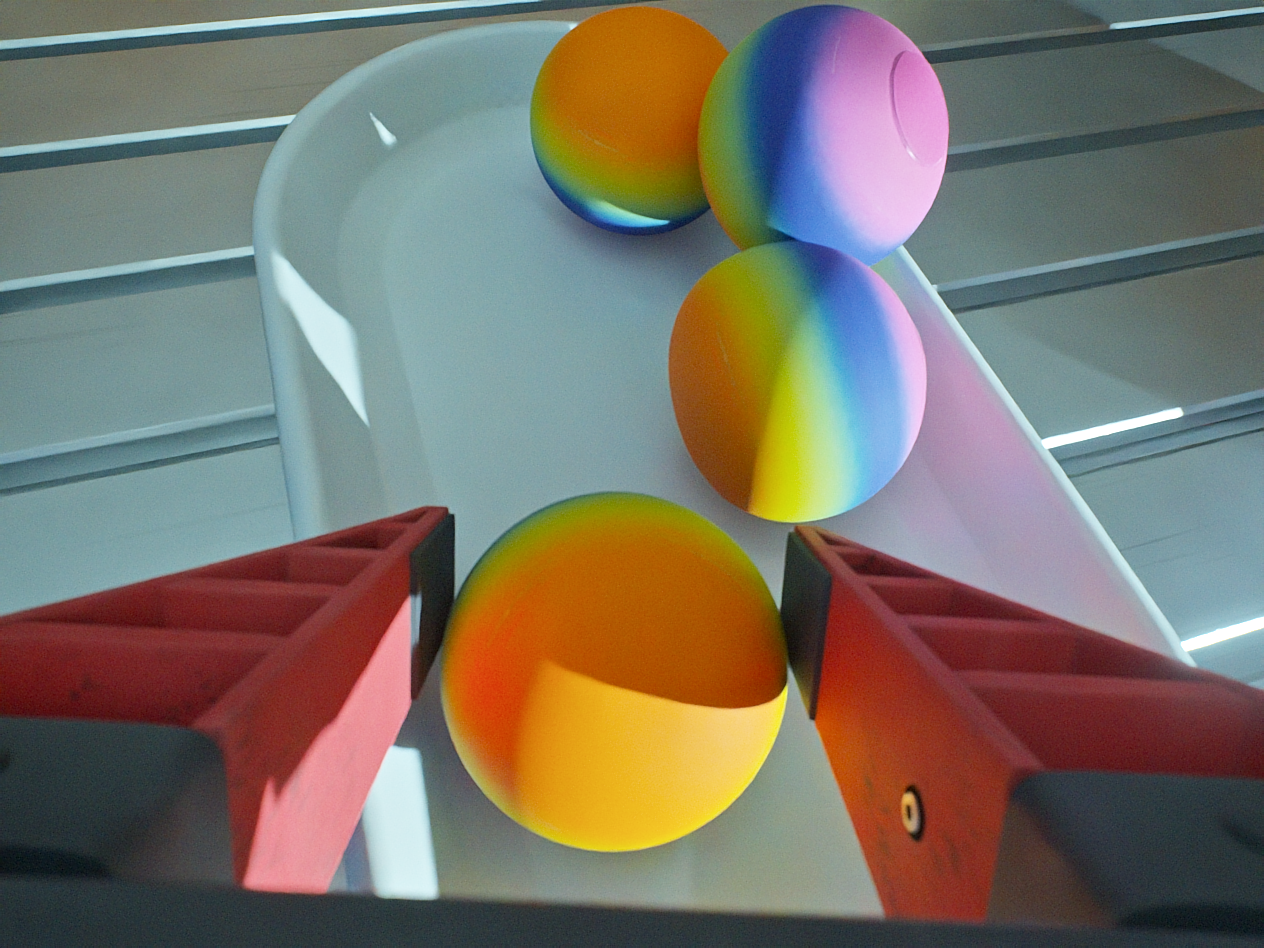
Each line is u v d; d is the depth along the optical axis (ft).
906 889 0.240
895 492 0.557
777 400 0.416
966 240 0.753
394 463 0.532
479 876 0.405
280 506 0.561
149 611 0.272
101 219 0.691
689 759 0.339
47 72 0.789
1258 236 0.800
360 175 0.658
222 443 0.618
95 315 0.637
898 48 0.473
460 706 0.350
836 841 0.439
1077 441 0.646
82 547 0.535
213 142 0.776
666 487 0.549
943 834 0.217
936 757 0.224
